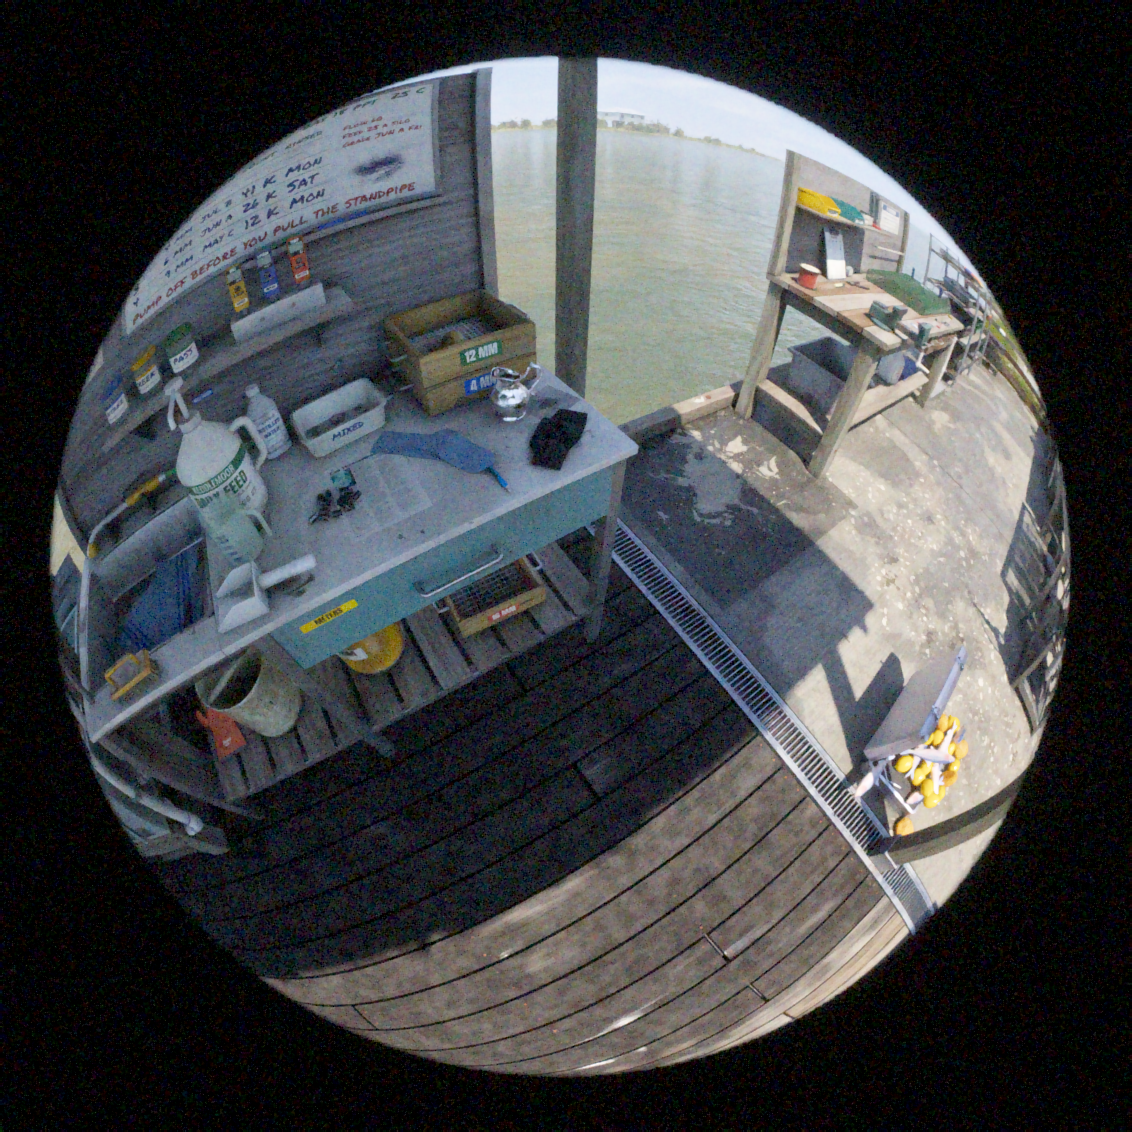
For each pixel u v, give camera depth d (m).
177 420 0.834
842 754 1.435
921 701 1.228
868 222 1.664
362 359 1.088
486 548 0.952
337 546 0.821
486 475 0.924
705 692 1.598
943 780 1.264
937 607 1.787
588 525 2.030
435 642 1.406
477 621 1.370
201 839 1.019
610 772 1.440
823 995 0.820
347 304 0.801
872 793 1.334
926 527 2.081
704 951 1.070
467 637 1.418
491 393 0.992
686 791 1.451
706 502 2.118
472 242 1.007
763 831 1.301
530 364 0.956
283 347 0.928
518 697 1.610
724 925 1.120
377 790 1.378
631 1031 0.887
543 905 1.185
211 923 0.913
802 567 1.914
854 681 1.600
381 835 1.290
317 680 0.961
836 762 1.420
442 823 1.329
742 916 1.133
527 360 1.049
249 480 0.808
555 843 1.304
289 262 0.780
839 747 1.451
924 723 1.088
